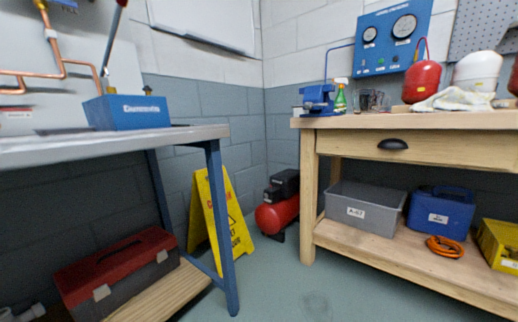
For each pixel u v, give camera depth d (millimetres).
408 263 820
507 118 511
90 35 765
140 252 821
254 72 1571
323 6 1250
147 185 1044
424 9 910
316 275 1075
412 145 695
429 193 979
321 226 1116
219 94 1330
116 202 942
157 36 978
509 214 987
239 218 1227
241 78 1468
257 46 1555
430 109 616
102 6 780
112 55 827
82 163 823
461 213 900
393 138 722
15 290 726
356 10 1147
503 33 838
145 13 924
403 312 859
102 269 735
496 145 572
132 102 557
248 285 1030
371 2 1093
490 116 528
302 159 975
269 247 1321
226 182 1181
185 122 1163
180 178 1191
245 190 1696
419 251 886
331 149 881
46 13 640
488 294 678
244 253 1273
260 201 1900
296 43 1418
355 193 1314
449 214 927
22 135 668
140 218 1040
